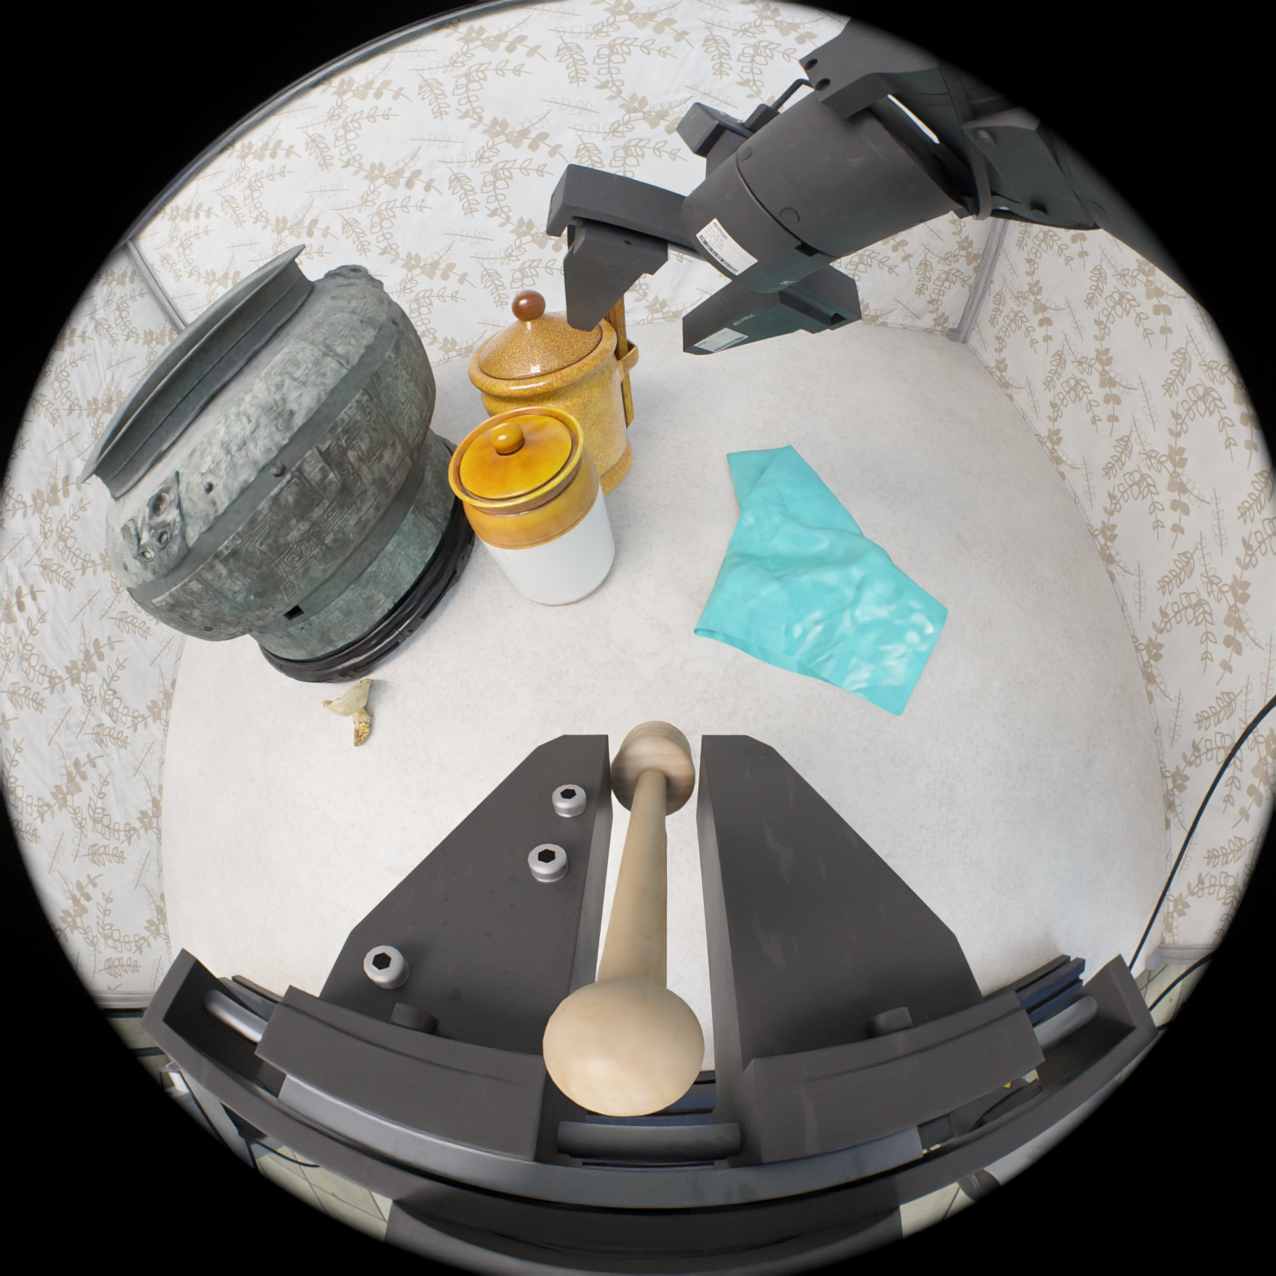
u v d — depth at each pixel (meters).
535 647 0.409
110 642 0.319
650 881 0.050
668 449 0.485
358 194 0.308
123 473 0.149
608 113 0.277
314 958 0.303
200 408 0.166
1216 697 0.189
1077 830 0.280
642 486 0.468
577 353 0.314
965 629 0.374
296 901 0.327
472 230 0.415
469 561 0.453
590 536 0.351
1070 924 0.243
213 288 0.326
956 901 0.284
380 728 0.392
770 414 0.497
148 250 0.174
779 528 0.400
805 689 0.371
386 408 0.262
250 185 0.205
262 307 0.171
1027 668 0.351
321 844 0.351
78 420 0.198
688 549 0.433
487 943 0.051
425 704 0.398
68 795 0.198
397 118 0.218
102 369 0.212
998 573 0.392
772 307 0.165
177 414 0.155
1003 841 0.295
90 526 0.269
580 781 0.086
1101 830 0.272
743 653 0.389
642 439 0.495
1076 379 0.342
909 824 0.317
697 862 0.327
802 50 0.157
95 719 0.277
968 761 0.329
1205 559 0.199
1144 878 0.231
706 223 0.116
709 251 0.126
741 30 0.142
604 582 0.427
